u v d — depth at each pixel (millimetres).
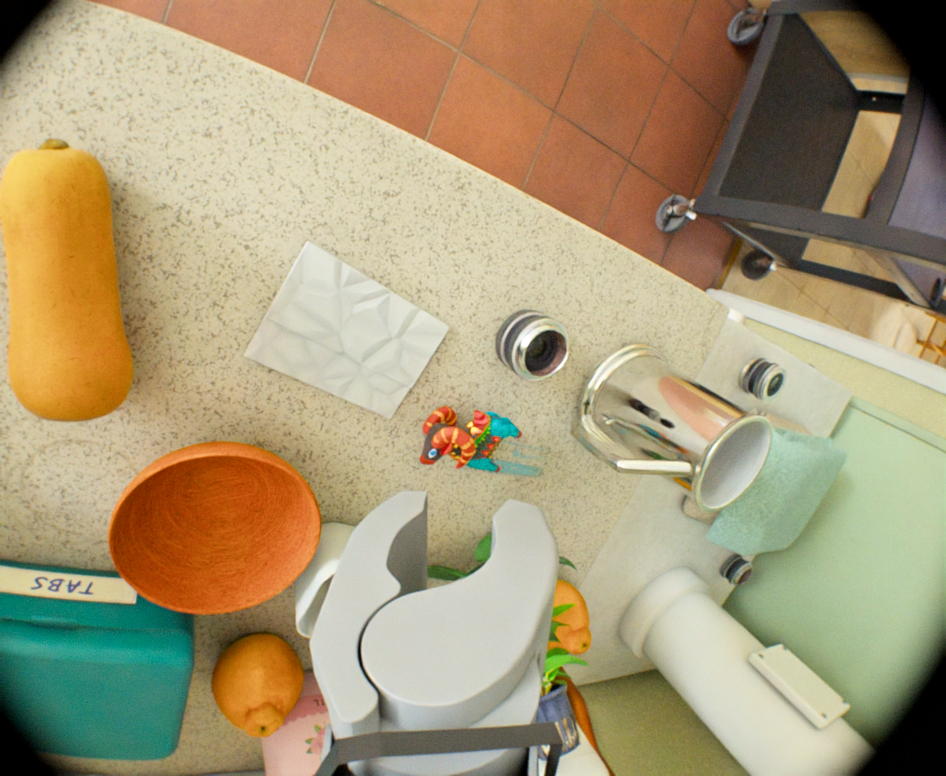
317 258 282
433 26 1034
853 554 737
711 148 1486
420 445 372
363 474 362
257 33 908
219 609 295
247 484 318
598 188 1379
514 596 156
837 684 701
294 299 286
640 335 421
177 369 278
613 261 376
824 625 747
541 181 1299
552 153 1278
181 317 268
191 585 298
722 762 700
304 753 350
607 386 402
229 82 231
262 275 277
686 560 712
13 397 245
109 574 302
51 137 207
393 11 989
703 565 744
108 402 226
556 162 1294
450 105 1124
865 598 704
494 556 175
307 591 319
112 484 288
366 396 333
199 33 866
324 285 290
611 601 667
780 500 548
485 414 356
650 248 1548
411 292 319
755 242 1452
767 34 1200
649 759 668
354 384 326
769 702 523
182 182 241
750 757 510
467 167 301
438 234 310
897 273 1036
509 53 1125
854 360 1279
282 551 321
